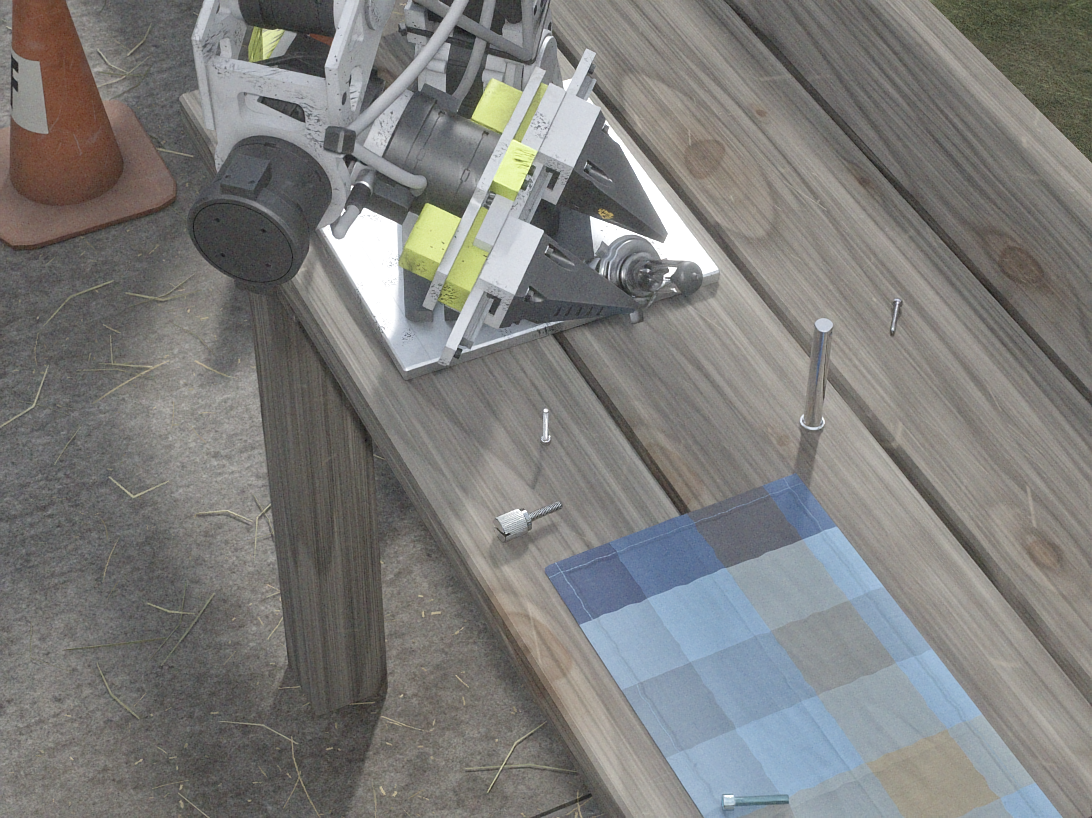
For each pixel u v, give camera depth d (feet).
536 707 7.194
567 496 5.026
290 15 4.004
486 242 4.148
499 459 5.097
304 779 7.008
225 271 4.117
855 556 4.913
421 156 4.182
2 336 8.267
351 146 3.981
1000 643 4.765
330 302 5.425
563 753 7.079
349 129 3.984
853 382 5.263
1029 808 4.490
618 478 5.062
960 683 4.696
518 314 4.196
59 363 8.178
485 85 5.084
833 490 5.043
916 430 5.165
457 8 4.166
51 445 7.916
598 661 4.727
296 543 6.655
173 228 8.655
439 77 5.107
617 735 4.604
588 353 5.319
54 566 7.558
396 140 4.168
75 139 8.541
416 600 7.475
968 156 5.793
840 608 4.818
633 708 4.645
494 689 7.239
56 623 7.400
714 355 5.317
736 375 5.275
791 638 4.765
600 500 5.019
